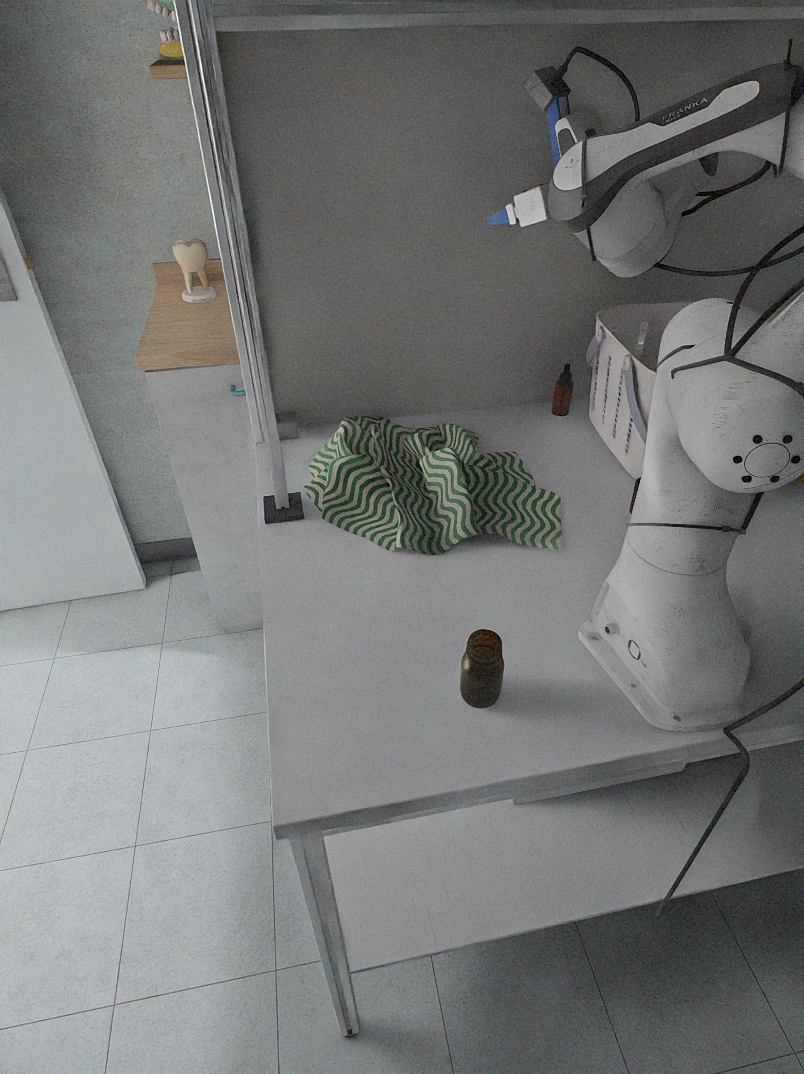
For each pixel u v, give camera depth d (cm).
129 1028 118.0
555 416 123.8
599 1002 120.2
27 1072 113.3
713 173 75.7
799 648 79.2
